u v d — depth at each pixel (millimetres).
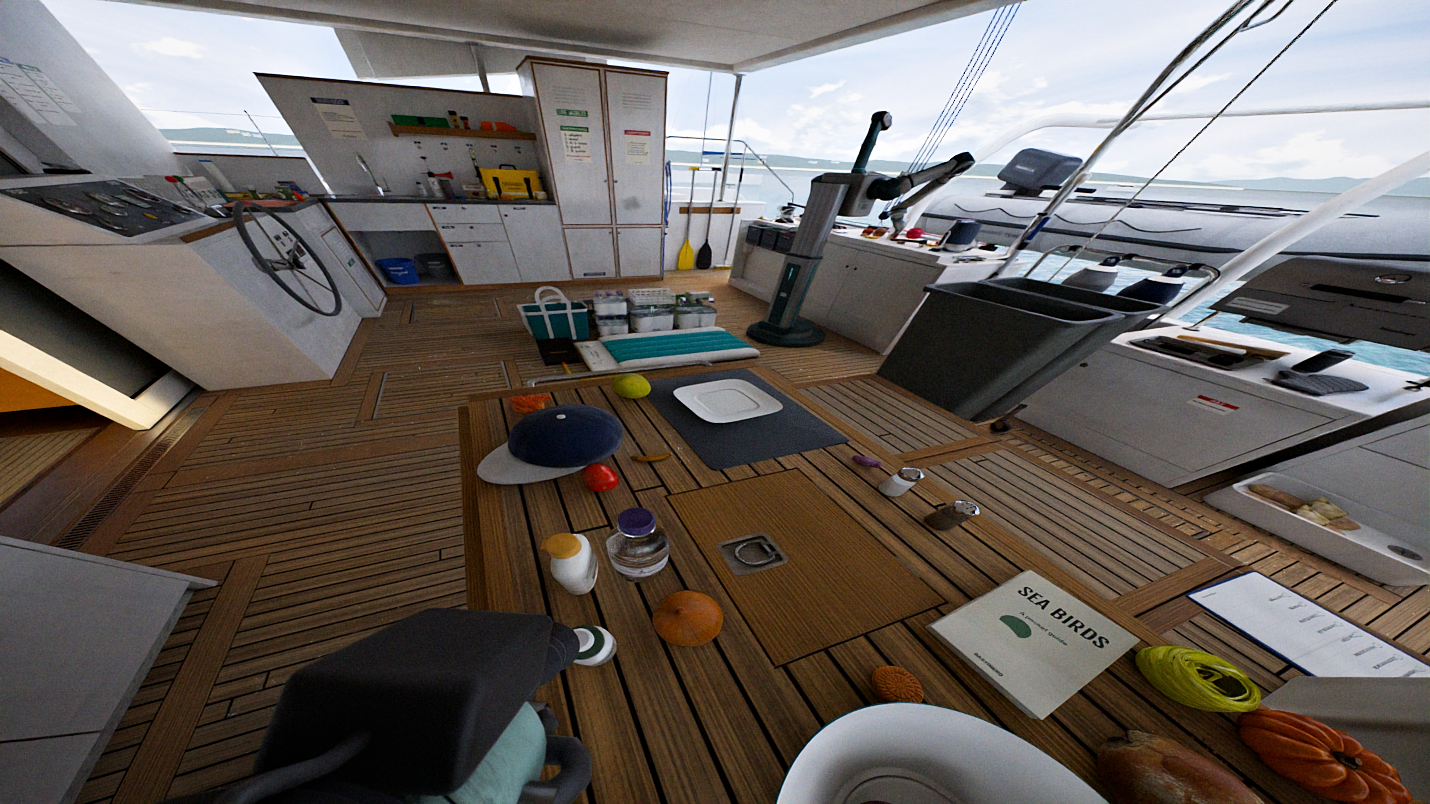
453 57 2632
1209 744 363
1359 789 309
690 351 2348
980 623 441
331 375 2048
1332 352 1287
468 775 59
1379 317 1141
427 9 2110
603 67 2469
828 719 368
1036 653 415
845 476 662
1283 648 676
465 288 3444
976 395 1399
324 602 1038
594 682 387
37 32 1912
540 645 85
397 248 3391
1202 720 379
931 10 1780
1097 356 1605
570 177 2929
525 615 92
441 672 64
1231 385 1322
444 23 2326
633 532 342
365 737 57
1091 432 1713
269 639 955
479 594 485
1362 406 1154
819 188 1908
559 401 831
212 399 1838
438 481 1435
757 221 3396
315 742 58
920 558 526
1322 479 1429
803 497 615
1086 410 1701
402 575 1112
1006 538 561
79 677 743
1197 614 727
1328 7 998
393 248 3382
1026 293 1329
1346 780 314
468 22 2290
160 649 926
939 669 409
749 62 2838
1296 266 1246
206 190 2178
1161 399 1483
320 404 1836
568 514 568
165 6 2122
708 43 2488
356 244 2912
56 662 721
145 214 1535
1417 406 1350
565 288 3621
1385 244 1770
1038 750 290
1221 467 1408
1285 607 743
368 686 61
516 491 604
